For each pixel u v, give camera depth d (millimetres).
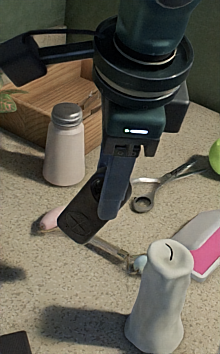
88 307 514
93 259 573
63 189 668
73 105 648
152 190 707
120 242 606
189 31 924
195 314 535
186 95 377
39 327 481
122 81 323
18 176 671
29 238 579
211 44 914
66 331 483
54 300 512
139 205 673
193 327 520
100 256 580
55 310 502
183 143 830
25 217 608
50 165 655
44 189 660
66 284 534
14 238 574
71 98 860
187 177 751
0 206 614
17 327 475
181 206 690
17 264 542
